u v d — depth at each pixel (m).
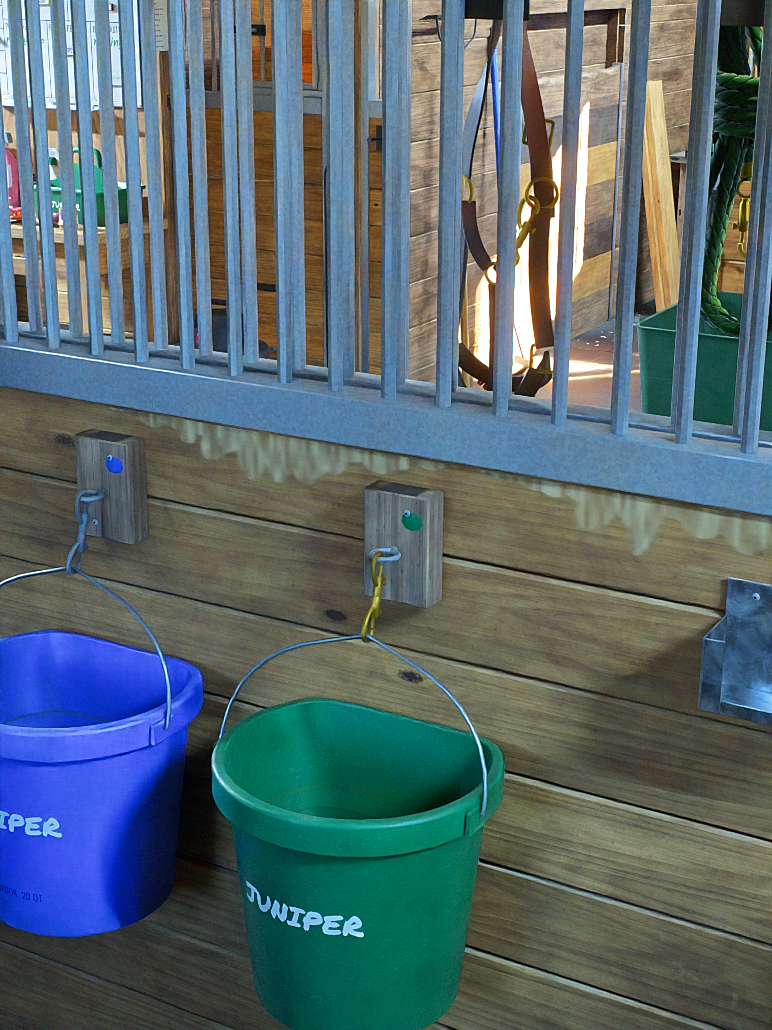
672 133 8.862
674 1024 2.015
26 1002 2.632
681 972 1.990
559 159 7.618
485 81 1.932
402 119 1.936
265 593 2.141
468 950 2.147
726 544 1.798
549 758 1.995
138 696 2.282
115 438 2.163
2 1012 2.676
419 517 1.941
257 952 1.985
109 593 2.122
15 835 2.106
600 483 1.843
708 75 1.670
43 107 2.116
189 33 2.047
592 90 7.825
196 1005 2.437
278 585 2.127
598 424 1.873
